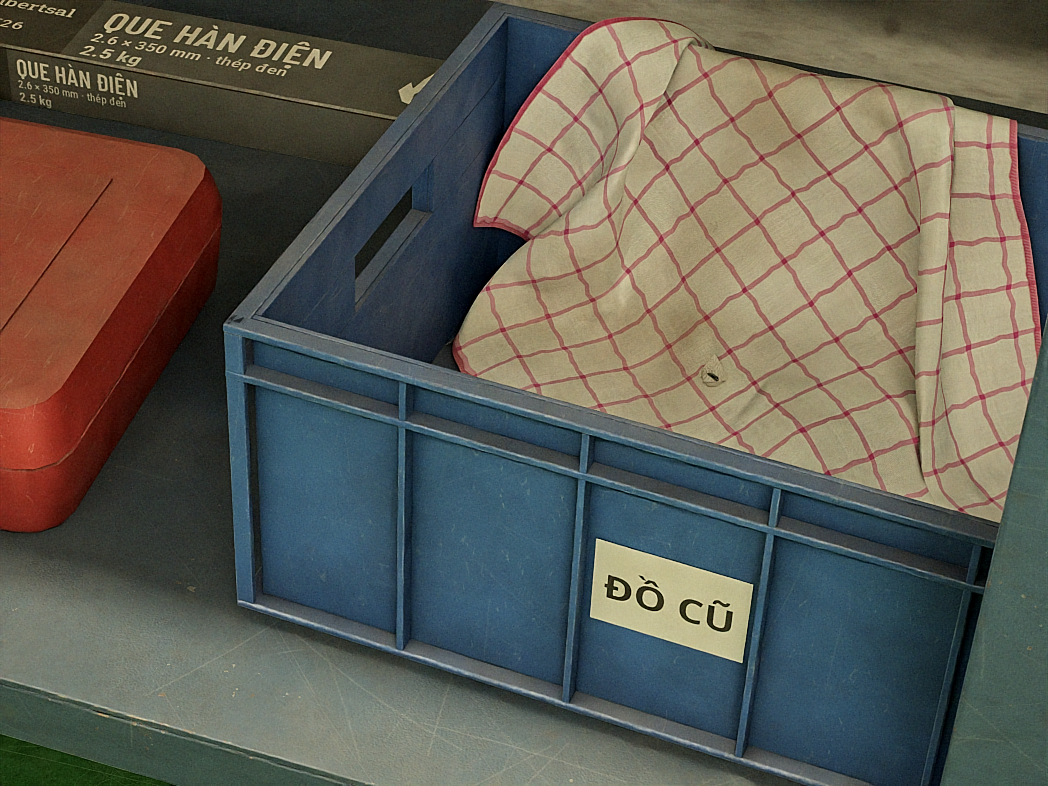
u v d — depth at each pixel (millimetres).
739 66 1131
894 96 1110
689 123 1154
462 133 1144
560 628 997
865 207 1148
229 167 1352
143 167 1205
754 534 924
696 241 1182
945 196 1094
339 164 1359
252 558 1034
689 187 1175
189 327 1221
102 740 1029
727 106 1138
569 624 981
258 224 1308
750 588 941
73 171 1197
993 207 1113
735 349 1162
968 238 1129
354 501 999
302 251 997
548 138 1193
